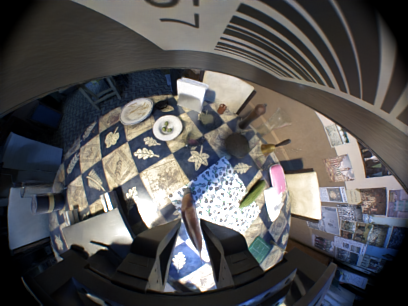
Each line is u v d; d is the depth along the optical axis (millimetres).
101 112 980
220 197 256
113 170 211
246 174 307
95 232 87
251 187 290
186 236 187
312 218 160
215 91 394
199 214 223
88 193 149
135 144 264
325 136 203
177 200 229
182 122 337
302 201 241
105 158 215
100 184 178
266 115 534
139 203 198
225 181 281
